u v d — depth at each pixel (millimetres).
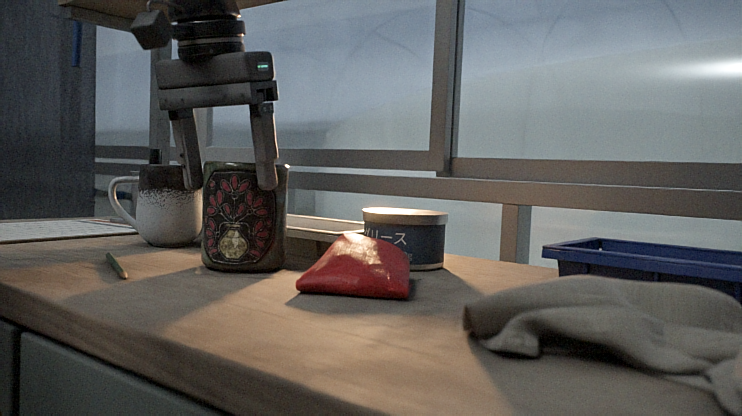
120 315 442
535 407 298
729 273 498
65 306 468
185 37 581
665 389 333
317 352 372
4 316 534
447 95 1173
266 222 633
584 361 377
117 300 489
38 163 1857
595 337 360
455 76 1196
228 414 361
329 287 534
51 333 480
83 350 451
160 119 1238
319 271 545
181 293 524
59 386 471
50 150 1701
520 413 290
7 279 555
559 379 341
